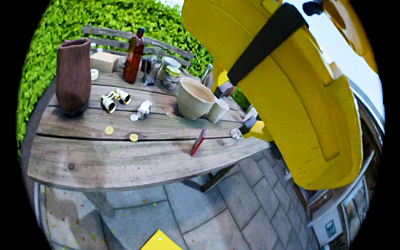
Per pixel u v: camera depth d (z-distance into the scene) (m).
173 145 0.336
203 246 0.674
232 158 0.439
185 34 1.554
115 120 0.273
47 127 0.097
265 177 1.813
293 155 0.069
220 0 0.055
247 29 0.057
